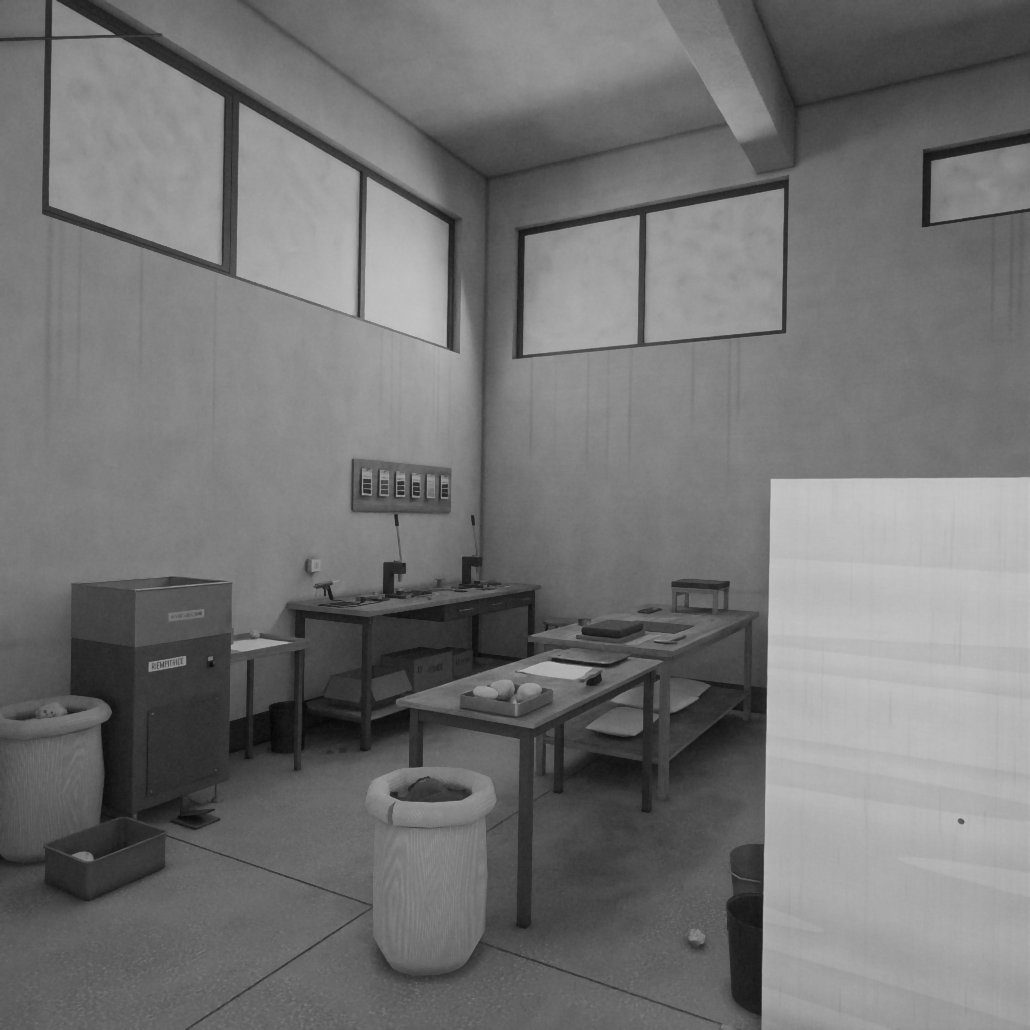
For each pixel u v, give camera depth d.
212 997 2.382
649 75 5.470
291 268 5.273
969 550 0.875
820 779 0.951
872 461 5.582
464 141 6.491
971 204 5.385
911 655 0.903
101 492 4.016
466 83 5.613
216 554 4.645
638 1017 2.322
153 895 3.001
